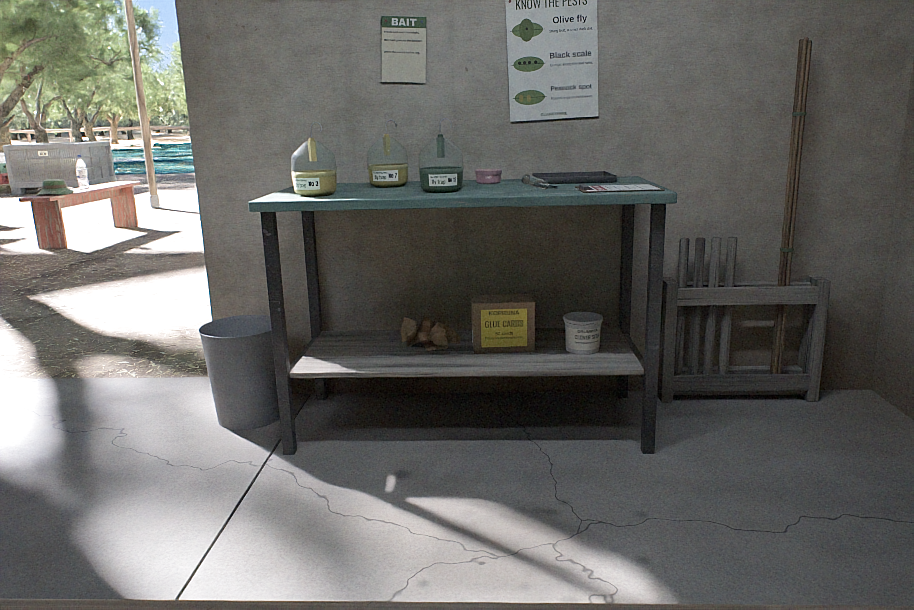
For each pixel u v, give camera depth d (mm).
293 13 2440
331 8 2430
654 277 2082
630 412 2534
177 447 2358
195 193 10758
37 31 16428
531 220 2579
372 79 2482
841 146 2465
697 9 2376
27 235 7070
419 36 2431
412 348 2432
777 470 2102
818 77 2412
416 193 2149
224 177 2590
